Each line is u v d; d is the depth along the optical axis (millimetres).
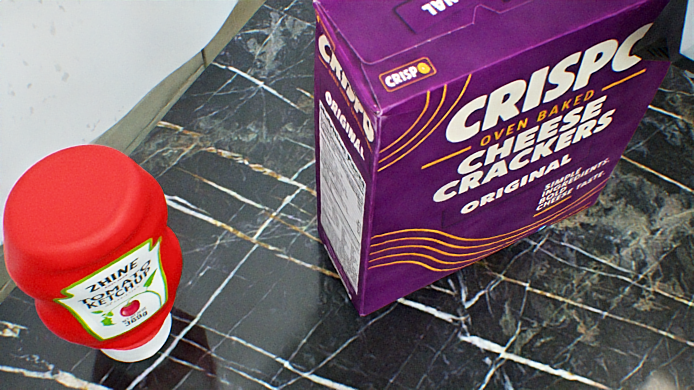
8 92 514
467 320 553
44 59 522
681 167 599
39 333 549
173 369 540
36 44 509
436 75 373
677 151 605
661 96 624
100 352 544
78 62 544
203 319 553
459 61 376
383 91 370
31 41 504
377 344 546
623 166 600
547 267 568
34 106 542
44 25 502
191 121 614
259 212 585
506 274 566
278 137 609
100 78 569
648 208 586
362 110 391
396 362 542
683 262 570
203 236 577
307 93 624
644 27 406
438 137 401
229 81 628
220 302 558
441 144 408
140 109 1045
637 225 581
